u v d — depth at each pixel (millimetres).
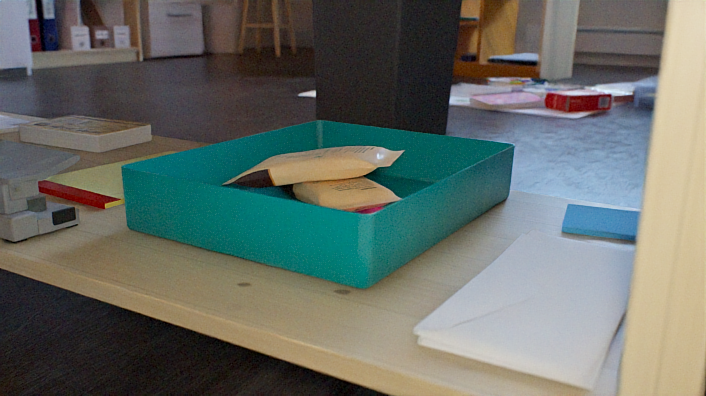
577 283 521
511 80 2650
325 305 492
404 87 1454
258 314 476
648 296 323
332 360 428
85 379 620
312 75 3136
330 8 1514
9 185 594
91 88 2539
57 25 3341
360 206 627
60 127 998
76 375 626
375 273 521
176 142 1032
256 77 3009
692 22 289
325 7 1529
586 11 4024
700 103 295
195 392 602
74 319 733
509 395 384
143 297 505
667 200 310
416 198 560
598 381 400
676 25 293
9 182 593
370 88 1476
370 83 1473
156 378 623
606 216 692
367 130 852
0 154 668
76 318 736
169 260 570
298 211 528
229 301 495
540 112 2159
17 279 833
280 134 822
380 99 1466
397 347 434
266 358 661
